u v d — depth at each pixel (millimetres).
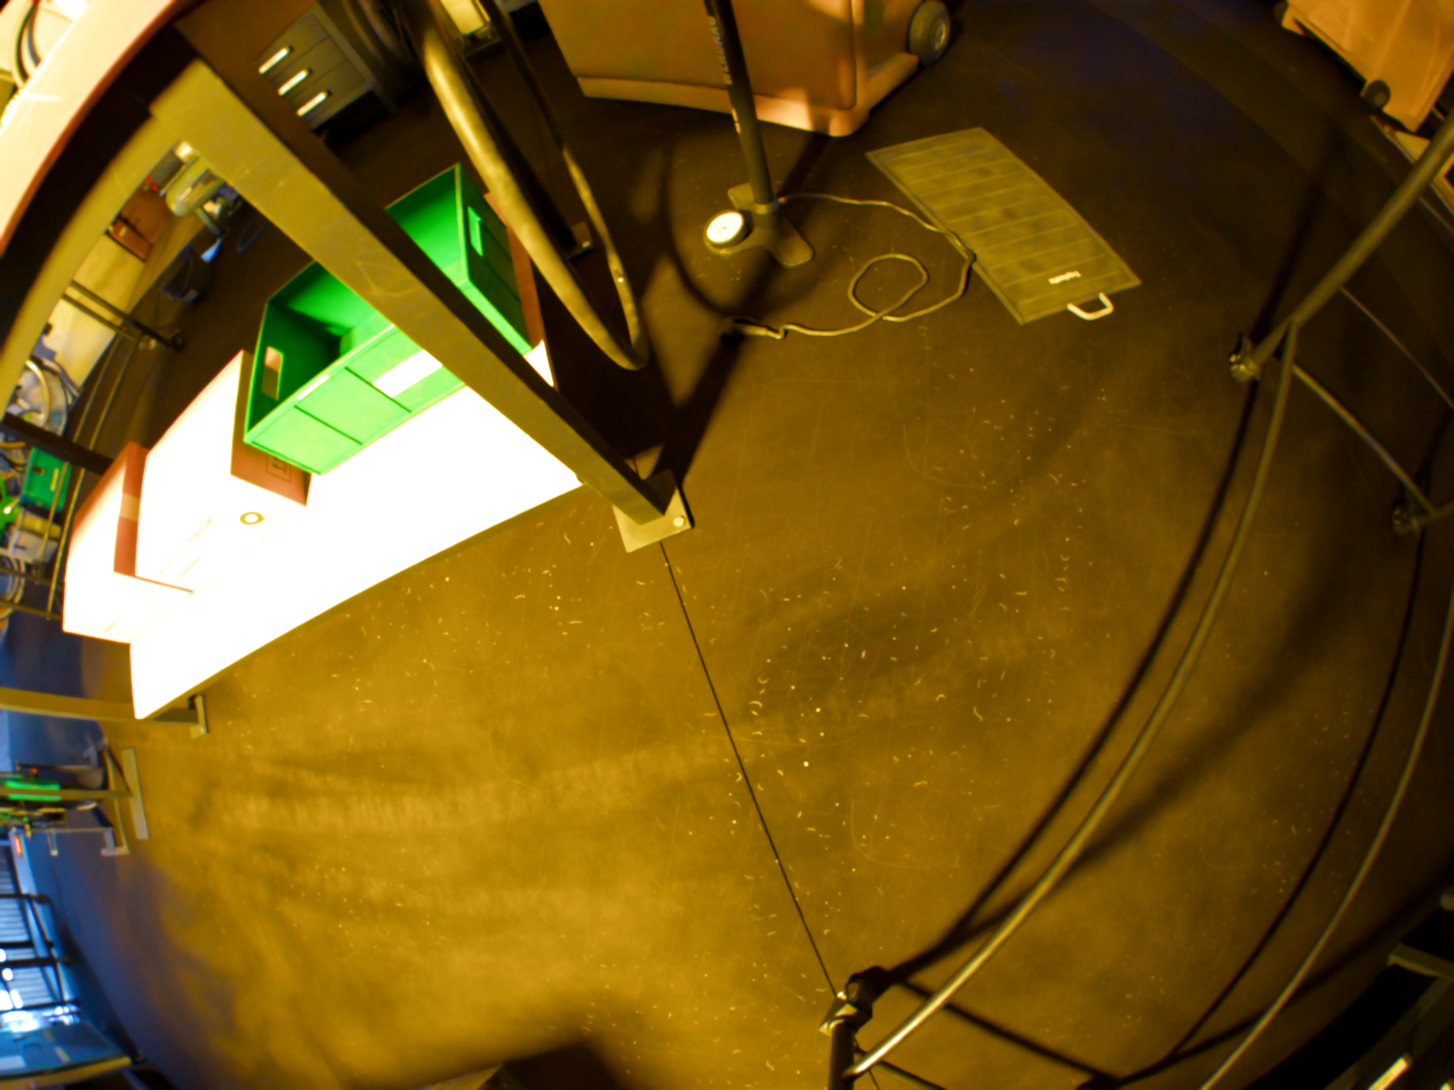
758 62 849
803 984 634
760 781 719
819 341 857
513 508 639
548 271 346
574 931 700
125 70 65
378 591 698
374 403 636
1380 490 615
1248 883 535
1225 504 685
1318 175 774
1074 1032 534
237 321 1282
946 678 711
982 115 948
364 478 699
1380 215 275
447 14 1269
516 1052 652
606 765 756
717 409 856
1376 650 562
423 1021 684
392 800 796
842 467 802
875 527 774
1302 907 489
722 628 776
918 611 738
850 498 789
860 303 863
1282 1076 364
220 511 604
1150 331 770
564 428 520
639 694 773
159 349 1464
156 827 897
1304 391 689
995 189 882
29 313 116
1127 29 1014
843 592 761
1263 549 656
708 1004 644
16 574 957
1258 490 485
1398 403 630
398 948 728
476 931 719
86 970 858
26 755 1257
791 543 788
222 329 1302
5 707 376
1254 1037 308
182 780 905
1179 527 694
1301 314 495
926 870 652
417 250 298
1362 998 359
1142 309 781
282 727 871
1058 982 567
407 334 331
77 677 1145
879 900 652
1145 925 563
